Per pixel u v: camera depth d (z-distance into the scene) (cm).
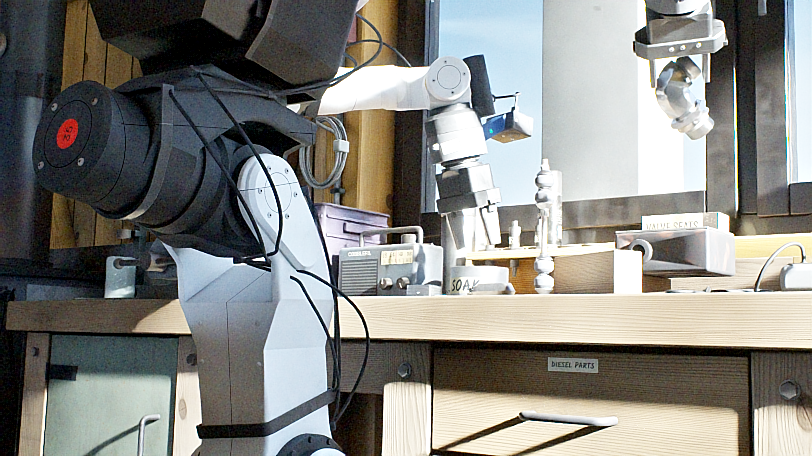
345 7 108.2
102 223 319.5
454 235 149.1
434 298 135.7
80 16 342.4
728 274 162.2
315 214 107.3
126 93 94.9
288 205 102.3
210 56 101.8
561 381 125.9
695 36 127.9
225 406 106.4
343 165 225.1
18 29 267.5
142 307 178.1
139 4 99.1
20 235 261.6
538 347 167.8
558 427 125.4
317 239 106.3
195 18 94.6
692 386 114.7
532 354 129.1
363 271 192.5
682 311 112.6
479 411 133.4
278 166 101.2
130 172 89.1
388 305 140.9
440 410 137.6
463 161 144.3
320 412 110.9
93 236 321.8
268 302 102.6
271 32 99.6
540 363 128.1
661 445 116.4
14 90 265.4
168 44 101.4
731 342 108.6
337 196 231.2
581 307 121.0
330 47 107.1
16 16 268.0
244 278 111.4
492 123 150.5
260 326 103.3
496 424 131.4
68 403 196.4
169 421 175.4
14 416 233.5
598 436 121.7
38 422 201.9
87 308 189.2
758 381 109.6
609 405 121.2
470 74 145.8
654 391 117.7
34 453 201.5
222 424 106.7
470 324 131.3
